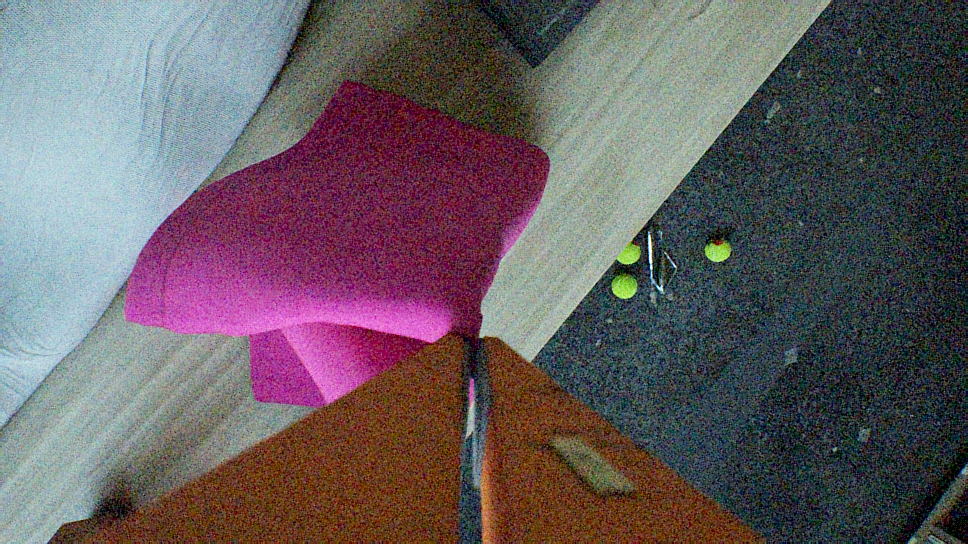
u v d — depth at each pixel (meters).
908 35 1.576
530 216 0.299
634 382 1.489
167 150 0.279
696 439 1.572
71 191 0.273
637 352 1.478
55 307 0.285
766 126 1.488
